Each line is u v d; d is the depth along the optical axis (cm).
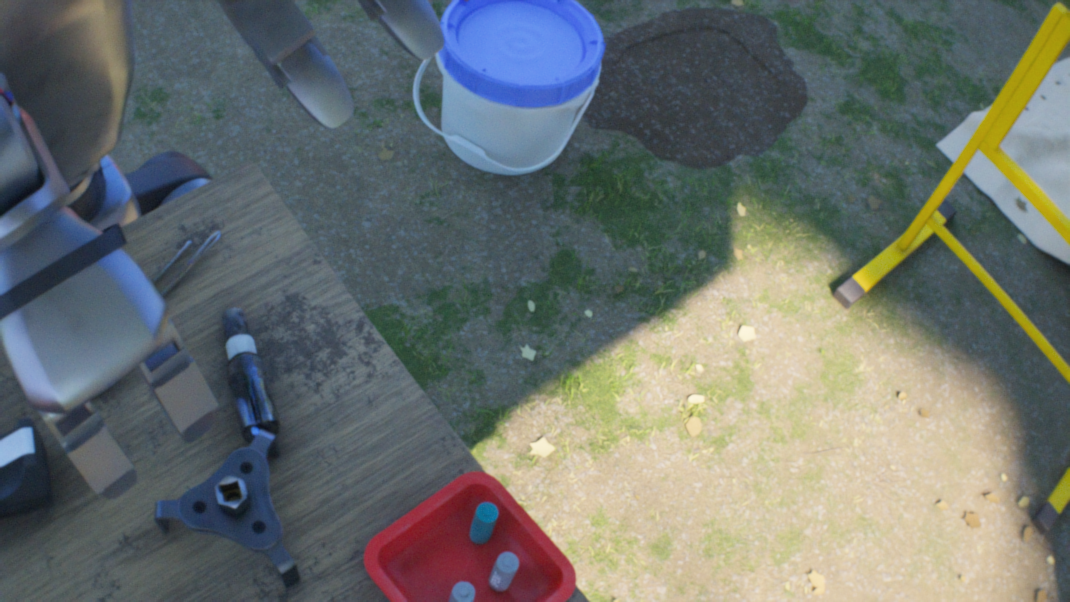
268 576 61.7
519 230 180.4
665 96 205.5
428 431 69.4
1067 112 229.4
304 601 61.2
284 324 72.1
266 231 76.3
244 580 61.3
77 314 40.2
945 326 184.6
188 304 71.7
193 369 45.3
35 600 57.2
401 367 71.8
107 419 65.6
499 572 59.8
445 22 169.0
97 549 60.3
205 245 74.2
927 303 187.0
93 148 70.6
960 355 181.3
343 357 71.5
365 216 177.0
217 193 77.6
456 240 177.1
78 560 59.5
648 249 182.5
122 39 65.1
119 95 69.1
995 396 177.3
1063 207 203.7
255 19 41.0
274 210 77.5
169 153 92.2
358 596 62.1
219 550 62.1
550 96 166.2
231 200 77.4
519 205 183.5
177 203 76.5
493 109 167.8
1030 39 251.6
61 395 40.0
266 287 73.6
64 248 39.8
